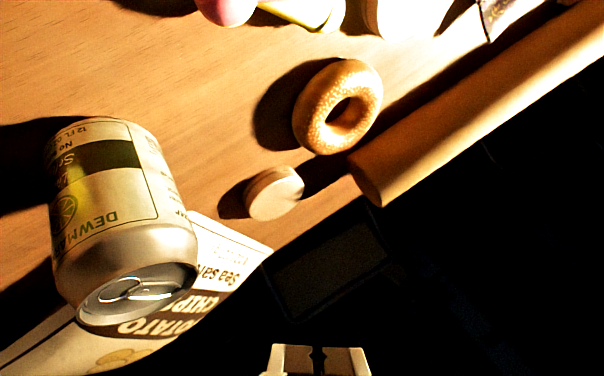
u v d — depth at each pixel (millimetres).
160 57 185
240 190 328
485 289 2761
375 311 2790
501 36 392
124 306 152
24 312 286
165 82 198
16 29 145
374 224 1018
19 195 202
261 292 2918
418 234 2986
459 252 2784
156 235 141
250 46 212
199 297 315
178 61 193
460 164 2799
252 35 207
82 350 268
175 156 247
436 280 2278
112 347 286
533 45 377
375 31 244
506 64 373
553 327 2540
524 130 1075
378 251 1012
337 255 997
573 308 2585
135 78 186
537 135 1063
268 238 453
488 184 2651
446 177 2752
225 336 2446
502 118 377
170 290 166
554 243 2864
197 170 272
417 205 2666
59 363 268
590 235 2851
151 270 142
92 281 127
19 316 287
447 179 2744
